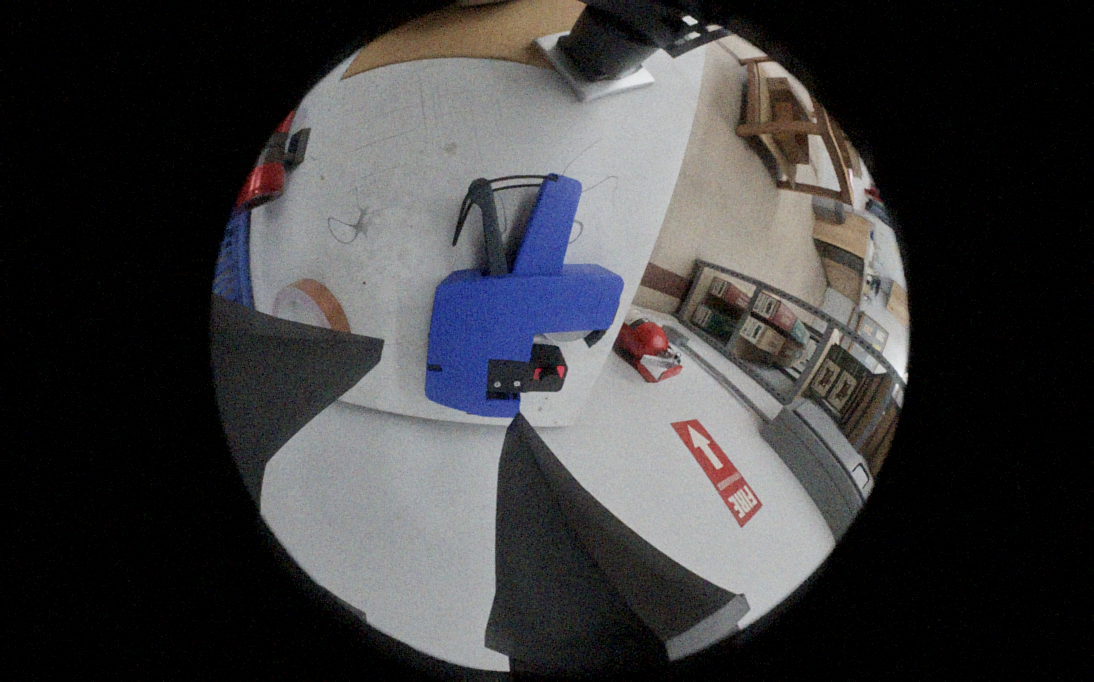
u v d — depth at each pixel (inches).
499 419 10.05
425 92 3.07
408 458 7.47
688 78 3.71
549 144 4.98
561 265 5.71
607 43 1.98
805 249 58.32
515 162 5.09
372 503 4.93
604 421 13.75
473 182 4.23
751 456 12.78
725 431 15.51
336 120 2.21
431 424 9.60
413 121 3.54
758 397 24.51
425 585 3.12
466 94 3.53
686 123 4.96
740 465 11.75
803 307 22.70
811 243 57.77
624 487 9.40
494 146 4.69
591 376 9.93
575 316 6.14
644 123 4.93
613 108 4.55
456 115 3.86
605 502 8.44
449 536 5.28
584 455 10.85
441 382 6.20
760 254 52.76
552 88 3.94
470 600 3.23
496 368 6.60
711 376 26.30
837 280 64.76
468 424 10.49
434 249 5.79
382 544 3.73
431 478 7.15
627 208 6.48
